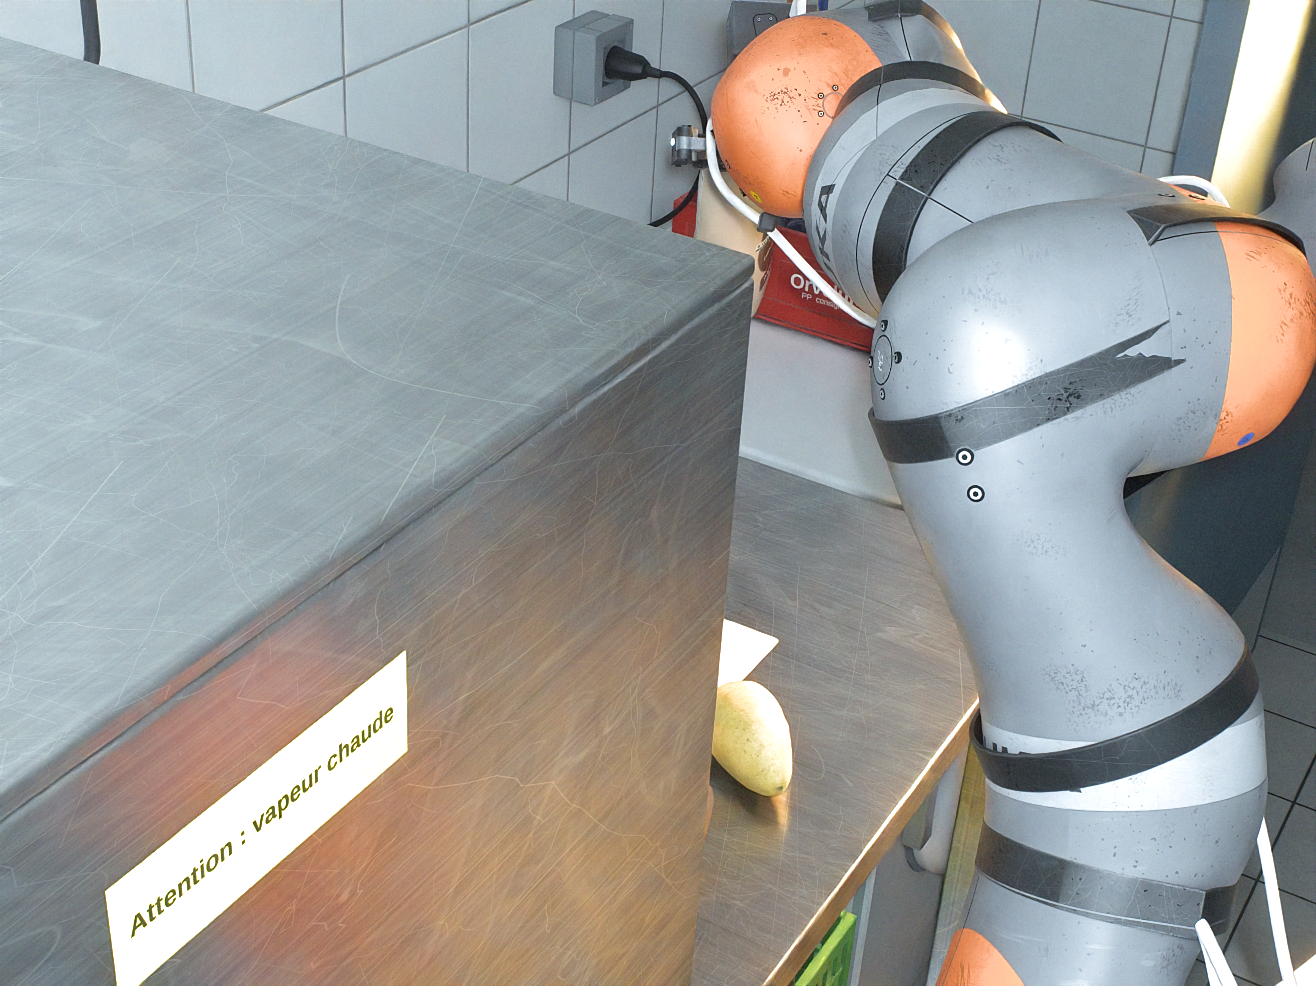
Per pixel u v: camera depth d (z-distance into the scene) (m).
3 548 0.663
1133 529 0.891
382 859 0.770
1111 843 0.882
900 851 2.162
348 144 1.000
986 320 0.854
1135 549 0.883
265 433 0.740
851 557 1.749
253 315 0.825
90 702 0.593
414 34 1.856
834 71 1.189
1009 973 0.902
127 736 0.601
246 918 0.694
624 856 1.000
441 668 0.764
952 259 0.874
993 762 0.917
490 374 0.791
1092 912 0.883
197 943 0.671
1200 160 1.859
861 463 1.917
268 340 0.806
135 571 0.655
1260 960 2.539
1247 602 2.905
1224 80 1.813
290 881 0.713
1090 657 0.873
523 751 0.854
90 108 1.024
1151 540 2.170
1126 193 0.947
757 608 1.671
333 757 0.712
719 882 1.373
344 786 0.725
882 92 1.086
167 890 0.644
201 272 0.859
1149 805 0.877
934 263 0.882
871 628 1.655
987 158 1.007
